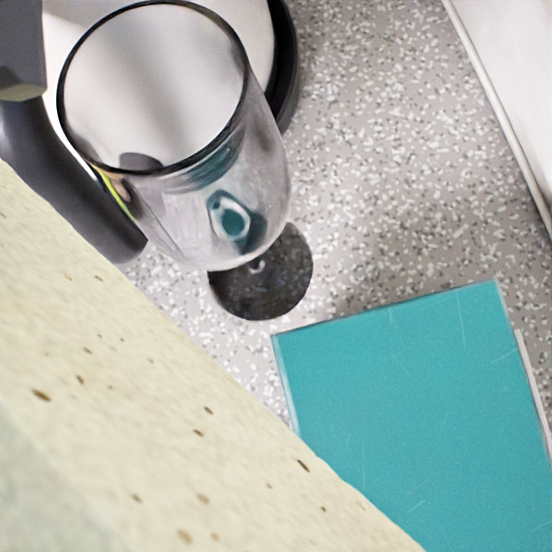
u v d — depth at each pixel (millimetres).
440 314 283
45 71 66
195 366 76
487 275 369
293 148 397
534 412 270
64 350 57
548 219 366
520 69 340
